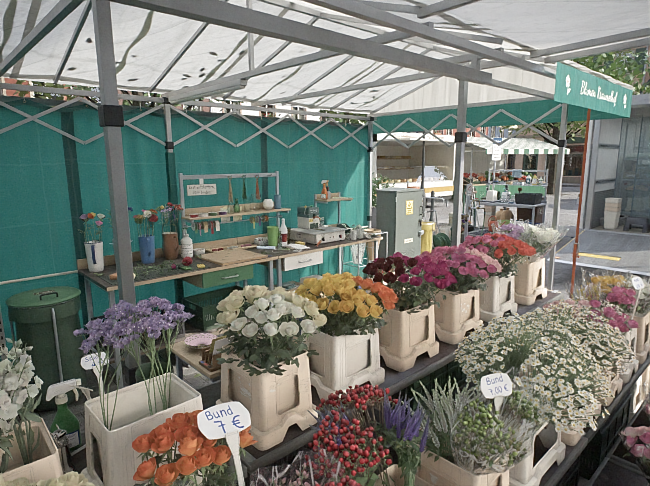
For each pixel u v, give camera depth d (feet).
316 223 16.143
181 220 13.620
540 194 31.675
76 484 2.903
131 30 10.127
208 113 14.980
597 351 5.619
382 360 6.672
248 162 15.862
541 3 6.042
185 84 13.411
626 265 19.383
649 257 19.850
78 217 12.457
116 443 3.537
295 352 4.836
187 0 4.538
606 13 6.457
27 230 11.617
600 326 6.362
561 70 9.340
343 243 15.431
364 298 5.292
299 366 4.879
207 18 4.754
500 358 4.885
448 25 7.511
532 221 31.354
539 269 9.548
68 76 11.651
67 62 11.020
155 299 4.185
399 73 16.193
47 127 11.676
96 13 4.718
